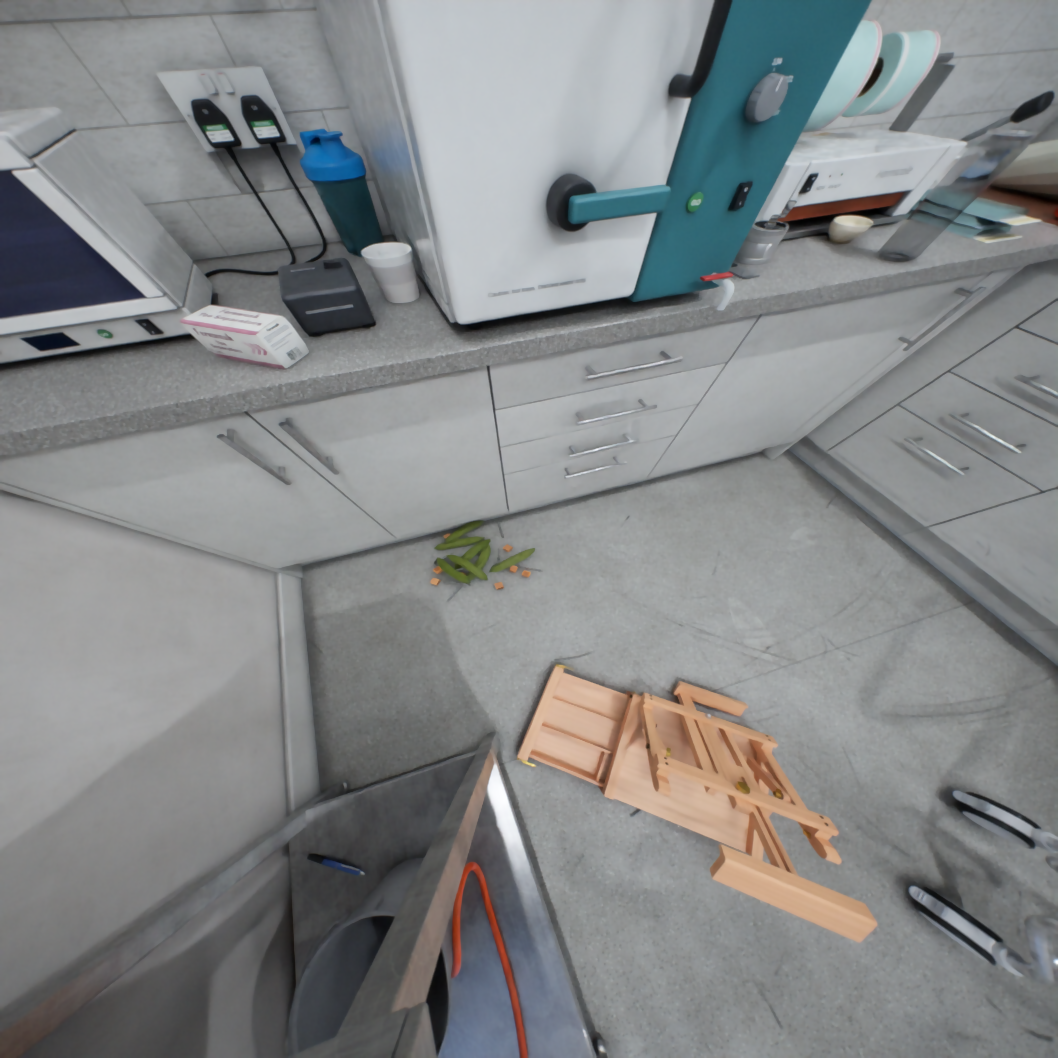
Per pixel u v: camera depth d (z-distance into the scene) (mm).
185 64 503
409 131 311
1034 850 803
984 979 701
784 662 1041
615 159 350
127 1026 437
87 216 383
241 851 595
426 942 277
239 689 808
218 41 494
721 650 1065
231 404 477
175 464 590
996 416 890
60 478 550
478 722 975
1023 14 714
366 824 717
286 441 612
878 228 712
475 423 711
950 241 667
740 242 480
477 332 527
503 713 986
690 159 373
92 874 463
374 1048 186
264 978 606
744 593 1164
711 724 861
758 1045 664
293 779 828
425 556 1274
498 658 1069
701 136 357
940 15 681
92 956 393
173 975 497
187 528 769
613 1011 691
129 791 537
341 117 589
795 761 907
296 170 632
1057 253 677
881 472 1178
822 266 622
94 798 496
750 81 328
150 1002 464
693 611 1134
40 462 514
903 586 1163
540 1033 566
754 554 1243
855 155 578
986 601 1109
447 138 303
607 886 788
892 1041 663
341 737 963
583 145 333
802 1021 678
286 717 896
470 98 285
